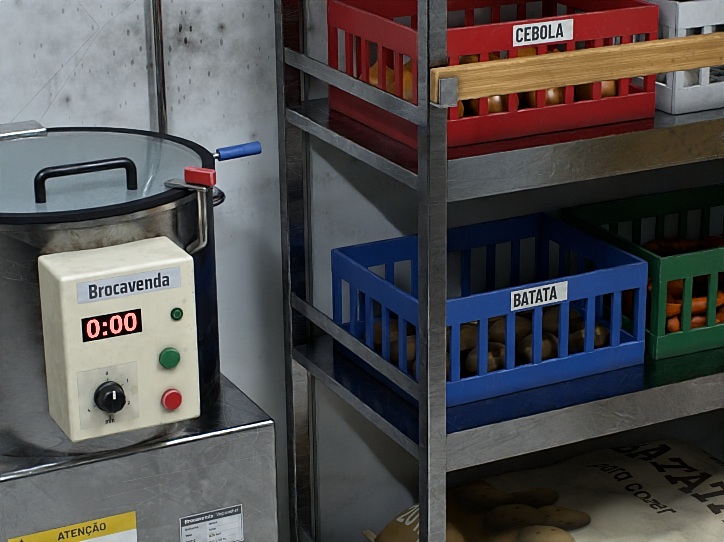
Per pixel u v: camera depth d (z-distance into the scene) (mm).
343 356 2860
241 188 2818
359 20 2619
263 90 2785
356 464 3071
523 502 2966
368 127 2646
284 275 2878
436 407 2487
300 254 2859
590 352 2757
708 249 2809
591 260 2889
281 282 2900
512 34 2524
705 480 3046
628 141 2504
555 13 2875
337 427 3031
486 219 3044
